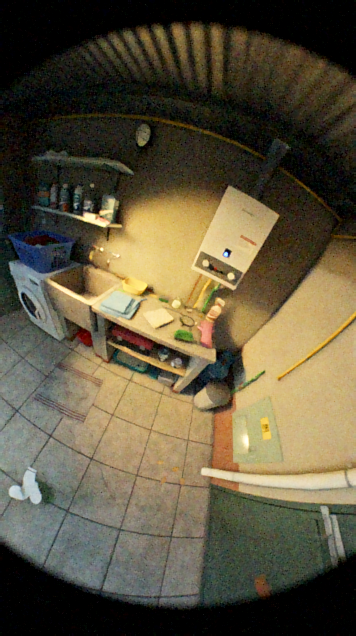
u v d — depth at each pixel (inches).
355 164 8.69
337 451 10.87
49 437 23.61
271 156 17.51
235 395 47.23
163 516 19.06
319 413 17.52
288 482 12.81
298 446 17.36
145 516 17.96
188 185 29.15
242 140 19.60
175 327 39.55
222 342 59.77
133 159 25.70
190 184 28.92
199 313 50.64
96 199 33.34
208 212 32.75
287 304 40.94
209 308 50.98
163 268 45.08
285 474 15.62
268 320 48.53
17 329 39.94
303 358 26.57
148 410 45.12
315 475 10.42
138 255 43.66
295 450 17.35
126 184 30.29
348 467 8.04
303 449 16.12
